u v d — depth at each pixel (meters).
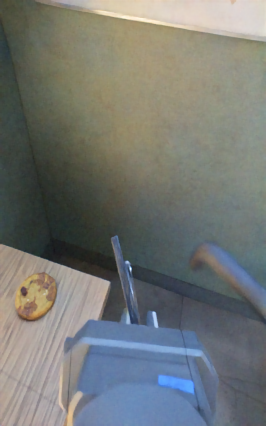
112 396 0.114
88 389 0.138
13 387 0.502
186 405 0.116
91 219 1.487
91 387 0.139
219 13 0.791
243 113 0.936
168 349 0.176
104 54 0.964
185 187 1.180
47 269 0.670
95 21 0.912
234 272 0.079
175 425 0.102
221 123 0.977
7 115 1.113
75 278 0.658
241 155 1.023
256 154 1.003
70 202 1.459
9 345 0.547
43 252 1.617
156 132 1.073
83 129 1.170
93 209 1.437
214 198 1.167
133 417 0.100
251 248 1.262
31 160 1.339
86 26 0.929
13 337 0.557
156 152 1.124
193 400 0.140
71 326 0.580
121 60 0.958
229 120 0.963
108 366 0.156
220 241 1.295
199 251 0.092
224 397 1.277
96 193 1.363
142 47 0.913
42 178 1.419
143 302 1.567
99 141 1.179
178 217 1.289
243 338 1.469
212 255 0.083
